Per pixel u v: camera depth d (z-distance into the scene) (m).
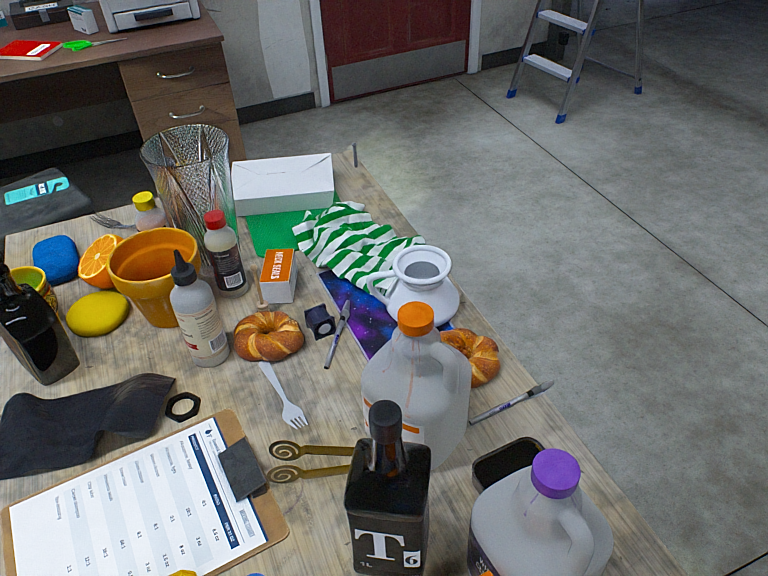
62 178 2.379
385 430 0.574
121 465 0.855
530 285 2.429
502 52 3.909
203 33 2.499
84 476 0.844
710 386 2.036
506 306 2.347
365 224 1.230
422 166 3.107
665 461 1.839
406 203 2.873
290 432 0.890
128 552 0.763
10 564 0.758
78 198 2.275
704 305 2.313
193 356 0.972
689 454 1.853
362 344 1.007
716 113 3.403
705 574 1.595
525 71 3.895
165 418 0.916
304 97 3.556
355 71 3.590
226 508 0.802
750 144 3.150
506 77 3.840
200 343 0.944
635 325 2.250
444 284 1.009
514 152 3.175
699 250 2.549
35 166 3.192
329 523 0.786
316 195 1.263
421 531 0.652
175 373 0.980
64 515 0.802
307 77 3.493
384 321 1.044
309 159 1.345
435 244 2.641
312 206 1.285
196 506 0.805
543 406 0.907
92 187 3.074
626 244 2.594
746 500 1.740
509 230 2.694
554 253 2.568
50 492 0.828
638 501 1.749
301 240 1.195
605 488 0.808
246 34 3.217
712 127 3.291
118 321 1.053
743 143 3.159
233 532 0.777
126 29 2.535
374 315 1.056
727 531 1.676
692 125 3.315
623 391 2.034
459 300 1.047
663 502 1.744
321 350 1.004
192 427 0.897
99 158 3.283
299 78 3.478
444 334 0.969
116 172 3.171
